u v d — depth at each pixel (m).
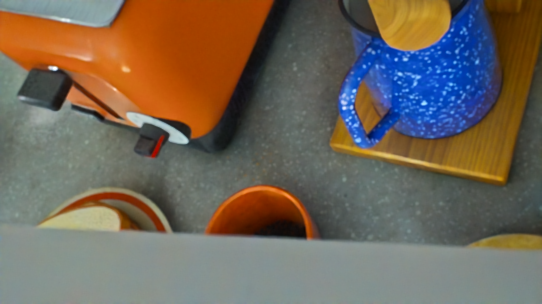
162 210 0.553
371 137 0.433
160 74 0.436
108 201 0.556
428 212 0.464
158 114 0.472
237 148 0.551
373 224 0.476
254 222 0.477
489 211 0.448
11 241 0.071
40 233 0.073
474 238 0.444
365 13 0.453
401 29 0.157
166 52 0.432
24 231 0.074
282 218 0.479
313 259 0.070
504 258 0.073
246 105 0.567
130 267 0.066
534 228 0.432
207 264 0.067
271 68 0.574
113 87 0.439
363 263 0.069
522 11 0.487
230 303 0.059
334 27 0.568
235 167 0.544
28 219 0.606
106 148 0.608
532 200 0.441
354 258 0.071
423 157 0.467
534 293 0.064
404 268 0.069
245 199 0.453
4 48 0.466
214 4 0.468
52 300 0.058
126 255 0.069
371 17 0.466
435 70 0.391
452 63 0.390
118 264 0.066
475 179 0.456
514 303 0.062
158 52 0.425
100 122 0.592
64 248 0.070
